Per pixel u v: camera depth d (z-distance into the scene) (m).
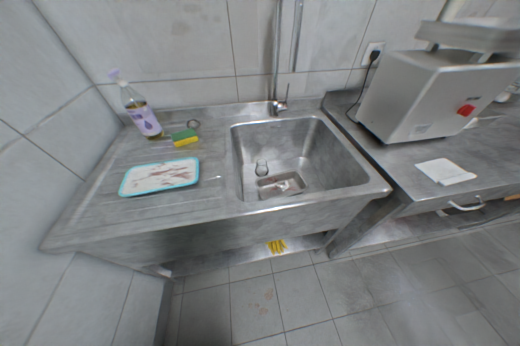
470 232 1.282
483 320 0.932
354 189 0.527
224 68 0.708
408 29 0.728
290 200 0.498
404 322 0.927
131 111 0.609
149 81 0.693
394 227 1.103
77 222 0.457
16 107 0.418
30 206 0.417
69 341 0.457
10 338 0.353
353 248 1.010
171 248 0.563
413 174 0.557
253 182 0.911
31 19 0.479
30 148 0.434
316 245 1.023
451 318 0.938
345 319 0.936
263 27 0.630
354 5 0.631
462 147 0.657
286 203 0.490
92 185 0.539
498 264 1.128
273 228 0.602
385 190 0.525
